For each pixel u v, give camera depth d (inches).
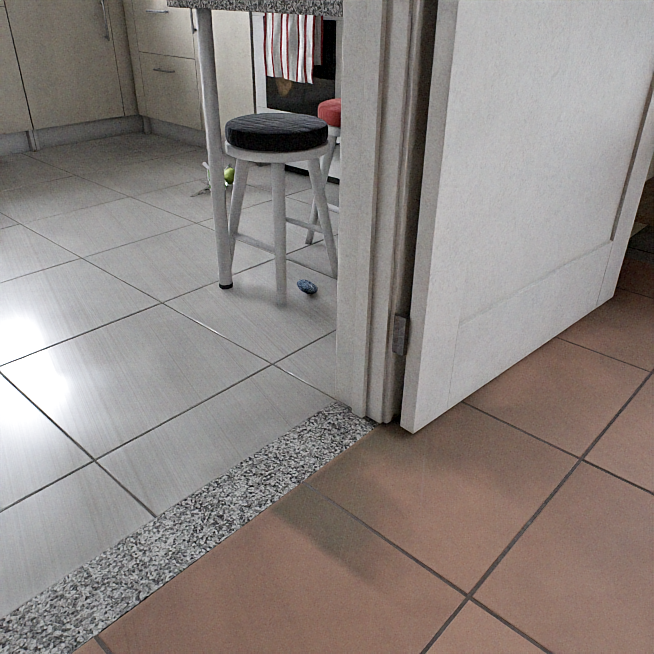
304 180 107.42
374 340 45.28
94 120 129.18
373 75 36.18
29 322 62.15
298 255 78.11
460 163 37.61
